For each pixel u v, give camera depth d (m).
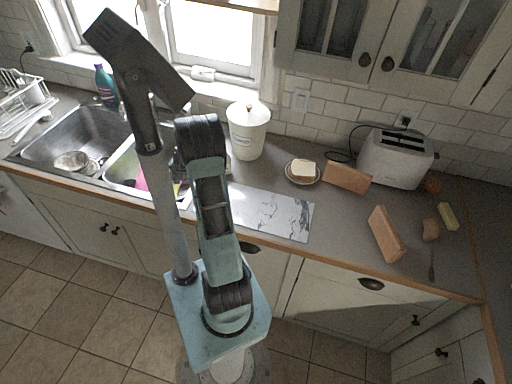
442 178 1.338
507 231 1.161
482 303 0.969
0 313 1.689
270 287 1.423
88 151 1.573
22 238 2.011
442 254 1.071
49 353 1.575
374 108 1.239
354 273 1.107
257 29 1.221
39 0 1.318
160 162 0.569
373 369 1.630
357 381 1.587
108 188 1.165
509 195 1.295
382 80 0.834
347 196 1.228
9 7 1.378
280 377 1.576
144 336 1.662
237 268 0.700
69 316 1.704
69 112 1.467
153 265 1.642
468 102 0.813
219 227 0.669
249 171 1.286
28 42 1.482
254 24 1.237
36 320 1.678
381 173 1.227
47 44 1.463
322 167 1.334
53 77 1.620
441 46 0.737
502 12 0.659
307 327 1.652
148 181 0.600
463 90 0.795
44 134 1.356
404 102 1.186
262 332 0.864
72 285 1.824
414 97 1.161
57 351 1.584
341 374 1.604
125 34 0.378
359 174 1.173
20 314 1.693
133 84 0.439
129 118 0.491
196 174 0.608
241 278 0.725
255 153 1.307
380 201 1.222
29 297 1.759
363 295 1.210
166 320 1.726
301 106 1.316
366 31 0.758
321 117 1.338
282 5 0.768
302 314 1.555
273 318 1.776
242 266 0.752
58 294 1.783
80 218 1.459
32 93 1.418
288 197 1.198
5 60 1.630
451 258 1.063
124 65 0.391
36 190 1.352
